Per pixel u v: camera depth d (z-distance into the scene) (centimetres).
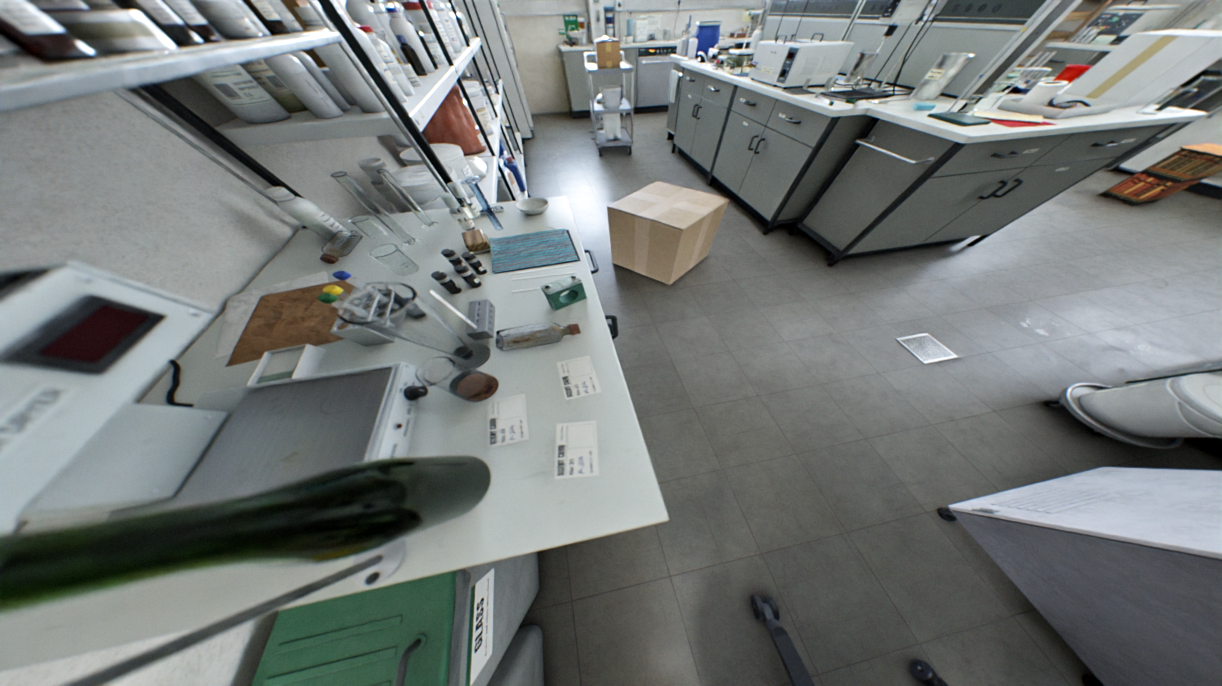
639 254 166.7
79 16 20.6
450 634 45.0
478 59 294.3
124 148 47.1
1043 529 70.2
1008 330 147.3
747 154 205.3
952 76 133.5
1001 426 115.0
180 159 53.8
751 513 97.5
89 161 43.1
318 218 62.5
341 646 43.7
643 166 305.5
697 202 148.8
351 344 46.4
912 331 148.3
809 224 194.3
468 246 59.8
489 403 38.8
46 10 23.1
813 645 77.4
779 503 99.3
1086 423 107.7
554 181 284.9
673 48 376.6
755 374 133.5
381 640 44.1
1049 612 73.5
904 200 136.9
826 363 136.6
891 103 140.0
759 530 94.4
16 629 25.5
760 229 217.0
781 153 175.2
